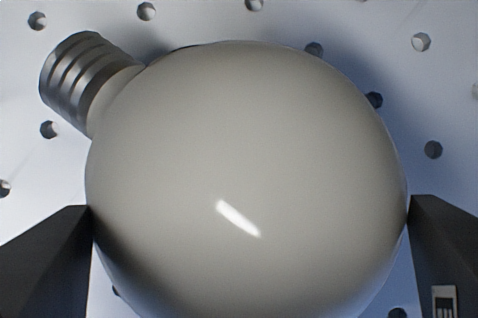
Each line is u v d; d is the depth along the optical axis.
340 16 0.325
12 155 0.323
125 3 0.323
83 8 0.323
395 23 0.325
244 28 0.324
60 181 0.323
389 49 0.325
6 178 0.323
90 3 0.323
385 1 0.325
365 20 0.325
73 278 0.212
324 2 0.324
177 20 0.324
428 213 0.216
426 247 0.217
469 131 0.325
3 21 0.323
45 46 0.323
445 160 0.325
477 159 0.325
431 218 0.212
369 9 0.325
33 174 0.323
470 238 0.195
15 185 0.323
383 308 0.325
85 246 0.229
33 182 0.323
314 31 0.324
